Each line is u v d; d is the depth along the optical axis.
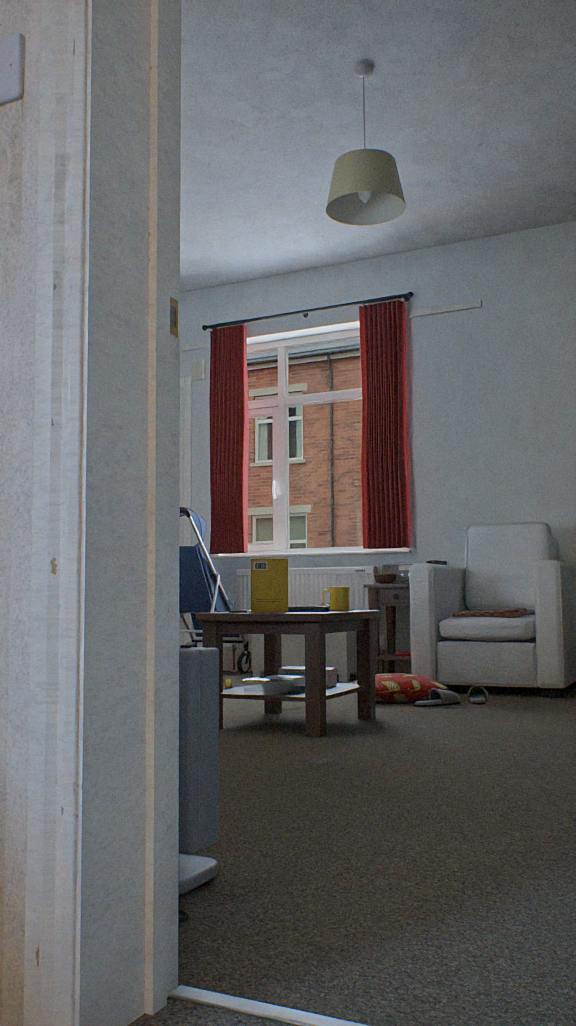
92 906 1.026
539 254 5.503
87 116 1.092
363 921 1.411
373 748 3.005
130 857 1.095
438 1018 1.086
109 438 1.095
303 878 1.628
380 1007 1.116
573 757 2.812
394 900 1.507
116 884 1.067
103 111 1.114
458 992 1.157
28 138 1.133
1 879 1.061
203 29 3.565
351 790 2.360
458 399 5.657
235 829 1.974
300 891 1.557
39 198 1.095
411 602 4.734
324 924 1.400
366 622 3.746
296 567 6.062
